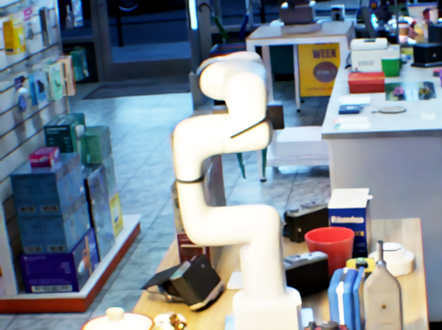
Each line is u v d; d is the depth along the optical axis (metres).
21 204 4.387
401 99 4.309
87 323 1.873
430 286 4.024
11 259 4.473
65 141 4.681
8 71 4.491
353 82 4.442
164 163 6.986
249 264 2.044
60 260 4.469
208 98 9.099
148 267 5.058
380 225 2.767
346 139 3.819
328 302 2.064
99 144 4.996
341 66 5.177
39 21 4.913
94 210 4.828
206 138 1.936
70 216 4.501
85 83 10.346
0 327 4.417
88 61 10.284
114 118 8.539
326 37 6.033
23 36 4.262
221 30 9.929
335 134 3.803
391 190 3.885
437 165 3.841
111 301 4.655
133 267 5.069
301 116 8.154
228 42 9.889
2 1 4.410
